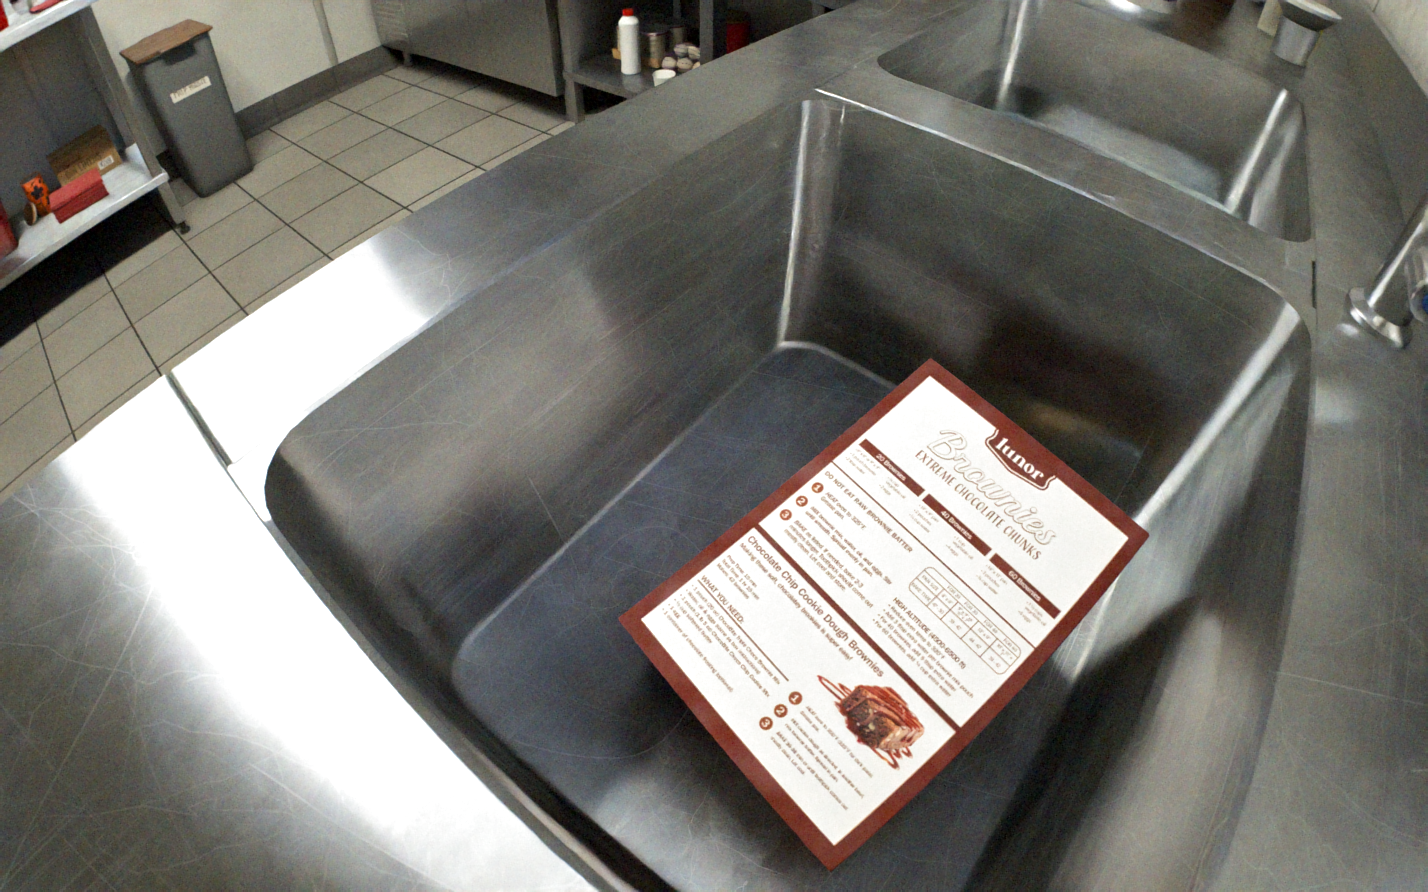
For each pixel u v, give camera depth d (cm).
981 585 39.2
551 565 55.1
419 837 18.9
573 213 41.6
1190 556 39.1
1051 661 48.8
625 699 47.8
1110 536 39.2
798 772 35.2
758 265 60.9
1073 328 51.2
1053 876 28.4
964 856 39.6
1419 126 48.1
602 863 22.8
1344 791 18.0
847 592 40.5
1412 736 18.7
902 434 45.7
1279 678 21.5
